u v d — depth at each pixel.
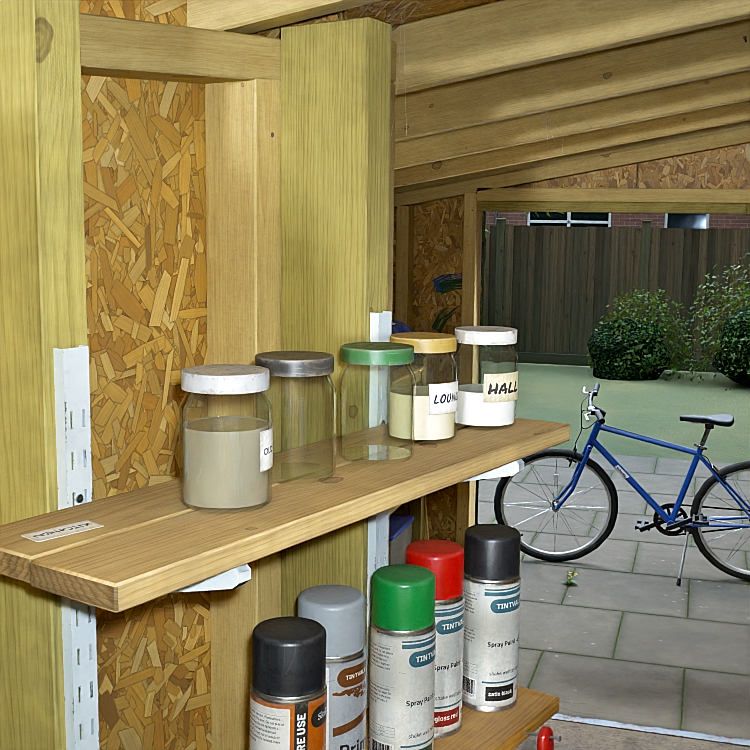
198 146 1.223
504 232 14.255
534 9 1.672
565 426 1.206
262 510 0.841
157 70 1.061
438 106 2.346
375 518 1.217
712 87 2.750
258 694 0.909
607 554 6.189
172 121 1.186
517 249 14.246
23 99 0.811
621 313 13.240
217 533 0.778
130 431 1.176
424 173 3.612
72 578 0.689
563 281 14.123
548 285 14.186
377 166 1.176
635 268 13.848
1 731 0.915
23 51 0.805
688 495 7.552
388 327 1.202
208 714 1.324
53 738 0.876
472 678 1.222
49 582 0.703
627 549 6.288
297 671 0.897
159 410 1.209
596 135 3.437
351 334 1.195
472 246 3.929
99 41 0.998
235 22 1.175
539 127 2.888
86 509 0.837
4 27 0.814
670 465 8.482
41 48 0.803
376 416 1.201
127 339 1.161
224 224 1.226
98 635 1.164
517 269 14.279
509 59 1.693
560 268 14.119
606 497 7.472
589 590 5.581
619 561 6.063
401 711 1.059
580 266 14.047
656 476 8.107
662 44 2.198
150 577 0.691
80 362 0.847
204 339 1.259
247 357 1.229
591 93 2.251
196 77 1.132
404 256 4.007
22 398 0.850
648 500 5.786
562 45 1.667
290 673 0.896
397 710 1.059
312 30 1.180
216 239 1.236
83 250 0.853
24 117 0.812
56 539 0.758
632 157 3.728
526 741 3.949
